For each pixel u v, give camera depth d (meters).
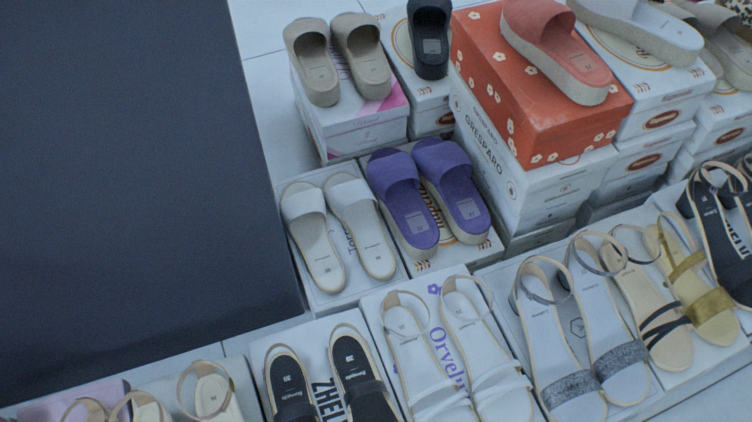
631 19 0.948
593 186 1.048
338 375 0.795
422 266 1.073
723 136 1.056
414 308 0.909
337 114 1.139
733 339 0.853
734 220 0.993
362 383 0.765
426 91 1.167
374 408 0.811
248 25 1.634
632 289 0.907
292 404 0.813
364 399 0.818
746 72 0.994
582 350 0.865
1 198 0.621
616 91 0.903
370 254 1.072
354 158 1.232
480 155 1.106
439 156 1.112
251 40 1.596
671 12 1.028
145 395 0.739
